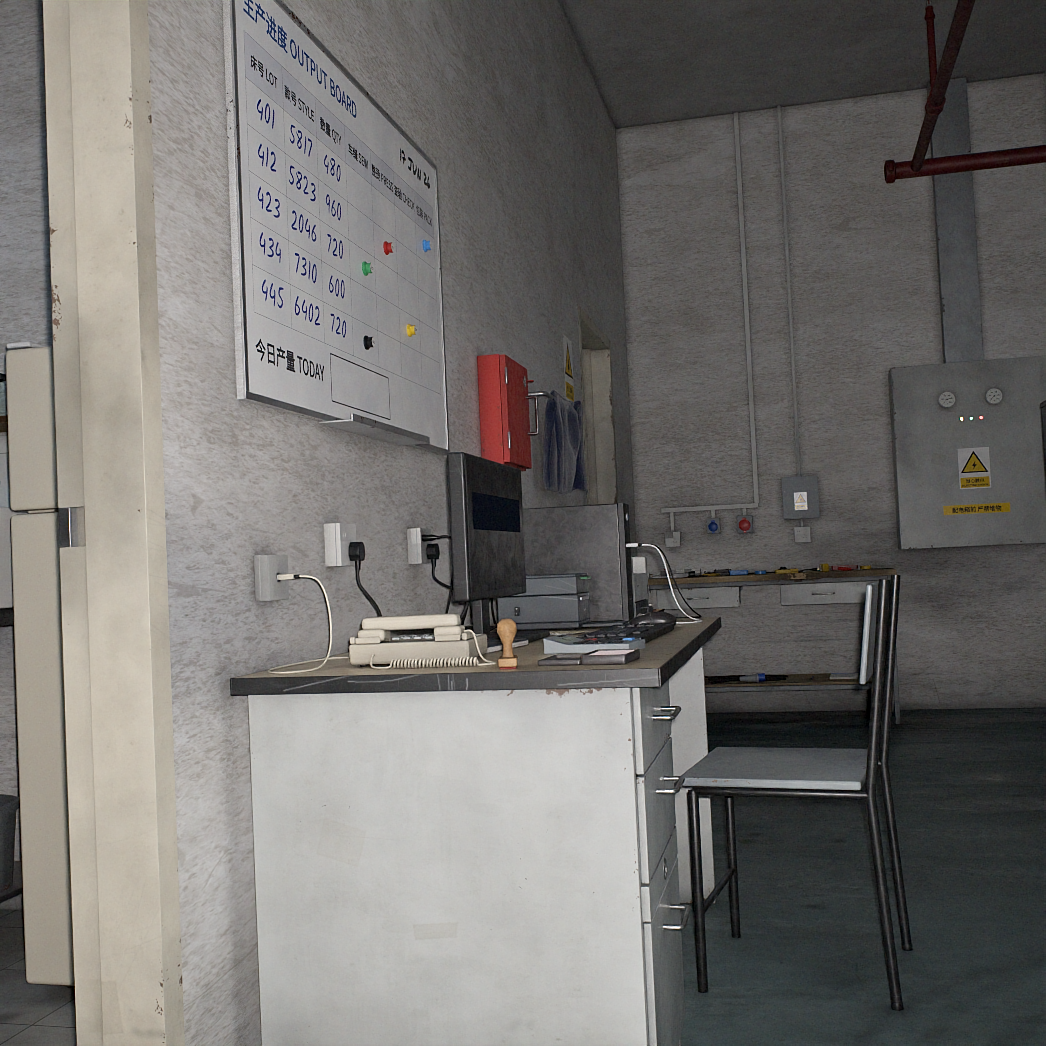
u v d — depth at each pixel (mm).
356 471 2521
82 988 1712
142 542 1689
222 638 1899
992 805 4008
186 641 1787
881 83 6424
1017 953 2553
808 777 2363
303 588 2220
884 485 6526
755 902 3021
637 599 3301
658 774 1926
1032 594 6332
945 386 6266
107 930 1688
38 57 3312
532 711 1777
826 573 6038
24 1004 2519
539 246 4558
